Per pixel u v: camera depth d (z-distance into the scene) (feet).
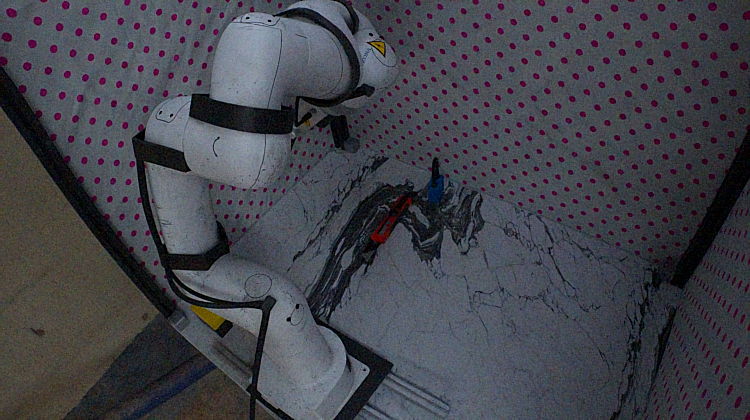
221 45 1.216
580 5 1.839
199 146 1.288
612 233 2.671
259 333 1.573
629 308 2.439
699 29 1.540
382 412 2.248
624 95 2.016
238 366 2.443
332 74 1.512
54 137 1.740
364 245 2.997
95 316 3.350
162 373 4.276
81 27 1.646
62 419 3.258
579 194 2.639
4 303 2.563
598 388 2.159
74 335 3.195
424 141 3.166
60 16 1.540
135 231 2.361
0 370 2.659
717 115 1.734
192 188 1.592
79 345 3.264
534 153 2.647
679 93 1.805
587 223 2.753
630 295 2.494
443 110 2.855
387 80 1.888
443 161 3.193
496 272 2.740
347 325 2.619
